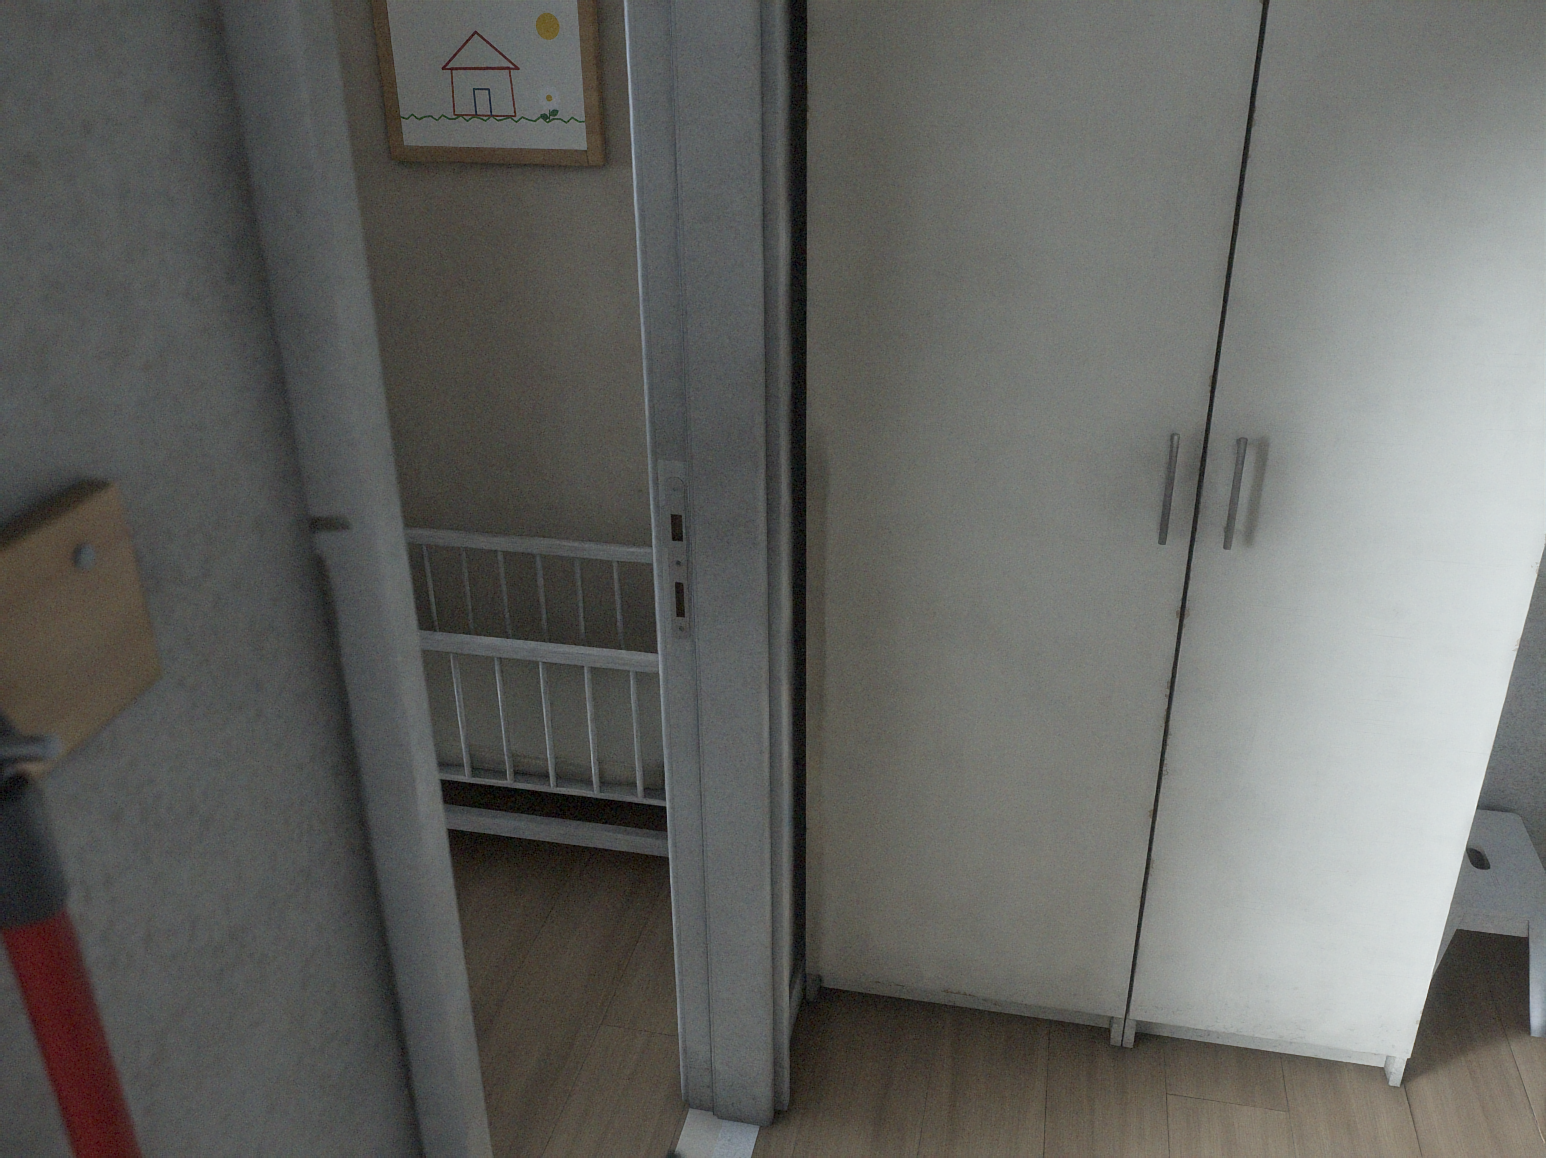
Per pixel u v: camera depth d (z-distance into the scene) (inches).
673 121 61.21
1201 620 77.60
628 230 97.14
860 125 69.81
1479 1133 86.26
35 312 20.12
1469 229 65.91
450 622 115.17
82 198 20.87
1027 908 88.84
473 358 104.07
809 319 74.81
